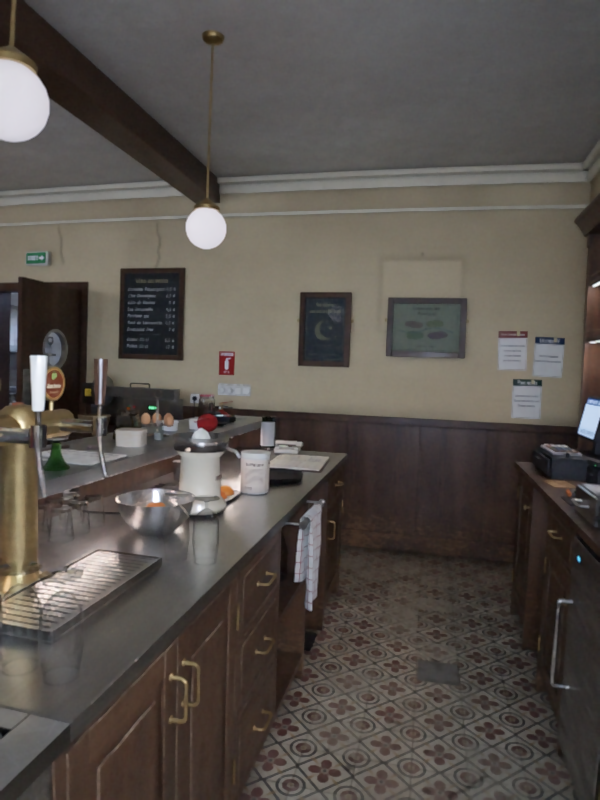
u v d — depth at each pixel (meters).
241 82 3.025
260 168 4.357
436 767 1.958
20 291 4.236
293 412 4.561
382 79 2.939
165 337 4.813
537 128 3.436
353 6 2.339
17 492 1.222
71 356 4.905
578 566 1.898
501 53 2.638
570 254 4.044
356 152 3.963
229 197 4.646
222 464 2.953
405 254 4.326
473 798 1.810
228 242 4.663
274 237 4.568
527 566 2.855
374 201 4.366
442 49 2.632
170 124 3.593
